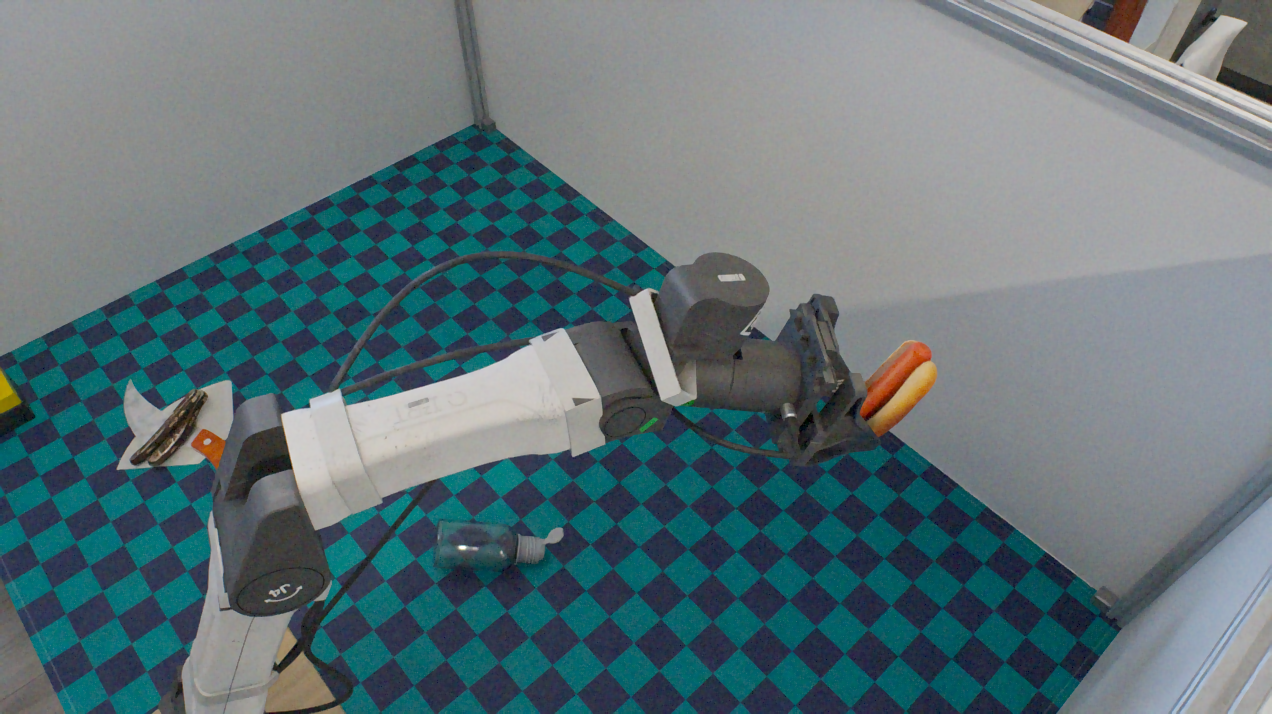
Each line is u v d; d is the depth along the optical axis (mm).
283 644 902
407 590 954
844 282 1006
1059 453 894
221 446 1051
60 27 979
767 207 1040
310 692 872
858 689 890
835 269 1006
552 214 1341
